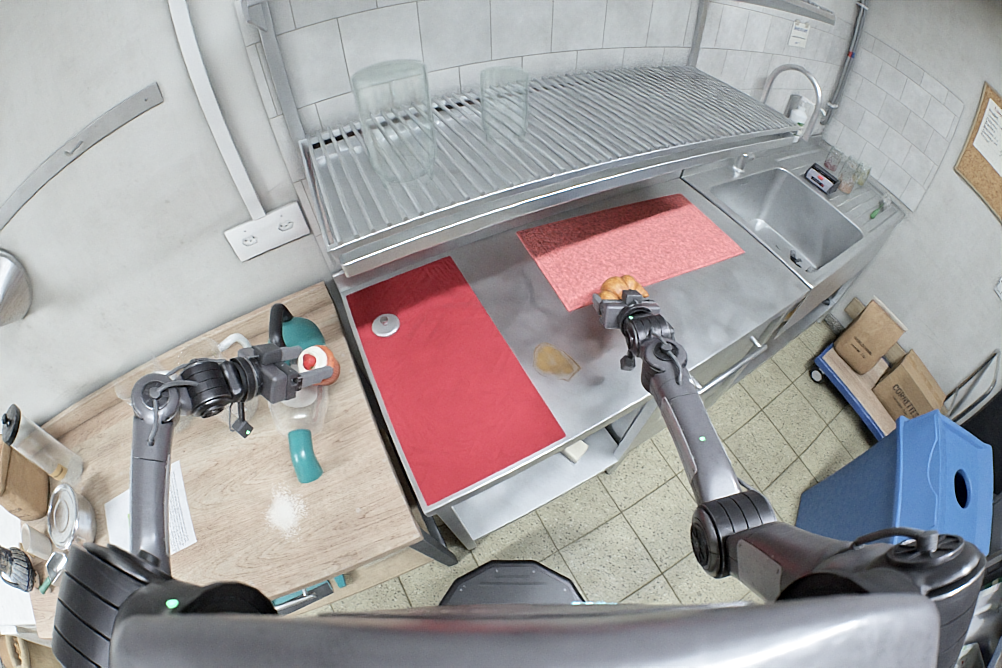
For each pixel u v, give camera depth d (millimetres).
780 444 1635
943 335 1317
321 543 655
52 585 442
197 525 649
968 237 1026
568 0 696
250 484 714
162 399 397
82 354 673
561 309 957
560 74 840
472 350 888
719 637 73
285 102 601
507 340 905
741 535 334
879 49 1049
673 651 72
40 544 465
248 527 660
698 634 75
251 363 536
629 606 142
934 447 741
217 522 659
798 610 76
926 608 60
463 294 985
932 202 1174
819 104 949
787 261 1074
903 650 54
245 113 589
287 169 717
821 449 1601
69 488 555
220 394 466
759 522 363
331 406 827
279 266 870
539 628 84
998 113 547
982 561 80
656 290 994
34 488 533
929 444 764
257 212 733
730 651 69
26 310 479
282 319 749
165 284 724
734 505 390
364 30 584
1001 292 888
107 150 460
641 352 649
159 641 64
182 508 666
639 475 1591
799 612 75
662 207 1202
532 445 758
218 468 729
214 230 715
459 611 137
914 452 819
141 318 735
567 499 1542
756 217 1645
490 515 1323
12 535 479
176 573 579
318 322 965
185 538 628
